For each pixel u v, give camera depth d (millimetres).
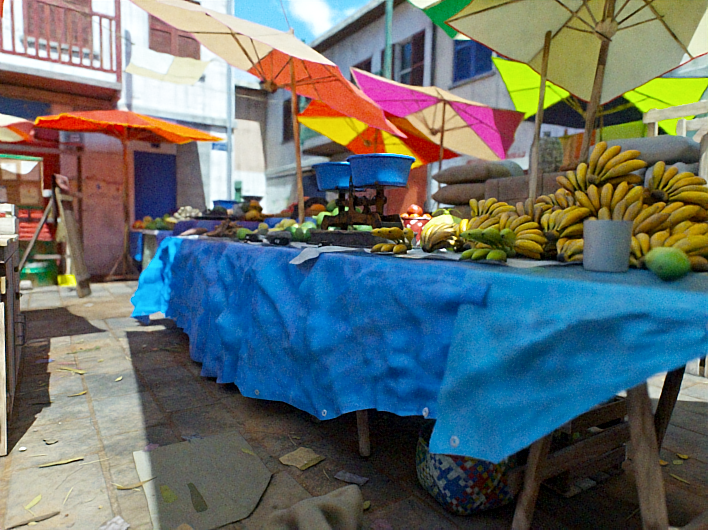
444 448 1041
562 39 3223
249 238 2614
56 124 6815
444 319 1129
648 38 3028
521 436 892
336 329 1511
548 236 1422
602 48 2880
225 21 3026
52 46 7185
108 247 7810
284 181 14167
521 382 927
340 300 1510
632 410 910
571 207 1430
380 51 10065
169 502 1390
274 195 14797
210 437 1819
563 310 855
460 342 1052
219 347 2452
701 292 718
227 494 1437
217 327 2251
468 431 1010
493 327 987
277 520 1240
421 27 8980
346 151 11249
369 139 7418
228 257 2413
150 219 7266
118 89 7041
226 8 8619
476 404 993
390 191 9961
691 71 5252
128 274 7050
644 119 3633
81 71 7433
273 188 14848
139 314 3755
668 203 1368
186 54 8343
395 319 1275
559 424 845
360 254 1618
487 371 959
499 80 7492
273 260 1967
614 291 812
